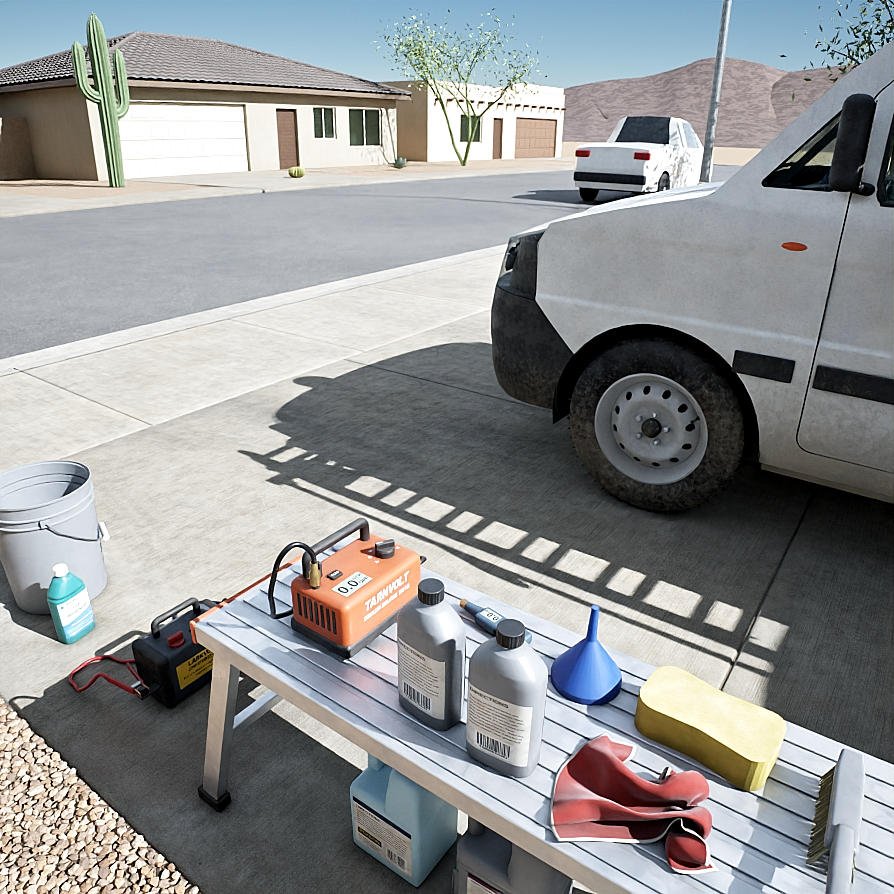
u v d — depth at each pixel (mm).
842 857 724
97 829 1350
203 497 2616
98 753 1523
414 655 951
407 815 1185
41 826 1346
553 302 2478
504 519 2501
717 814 855
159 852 1318
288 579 1307
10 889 1224
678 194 2460
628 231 2231
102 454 2945
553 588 2126
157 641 1653
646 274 2245
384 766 1305
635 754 943
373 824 1262
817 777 909
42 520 1836
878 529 2459
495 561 2257
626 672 1096
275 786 1461
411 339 4616
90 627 1898
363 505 2580
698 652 1864
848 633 1934
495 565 2236
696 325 2196
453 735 972
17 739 1548
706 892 766
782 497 2675
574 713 1017
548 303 2492
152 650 1618
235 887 1253
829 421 2057
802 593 2108
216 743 1310
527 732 869
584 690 1025
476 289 6095
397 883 1269
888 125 1759
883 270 1841
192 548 2297
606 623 1975
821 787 888
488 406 3518
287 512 2524
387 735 975
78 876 1258
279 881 1267
